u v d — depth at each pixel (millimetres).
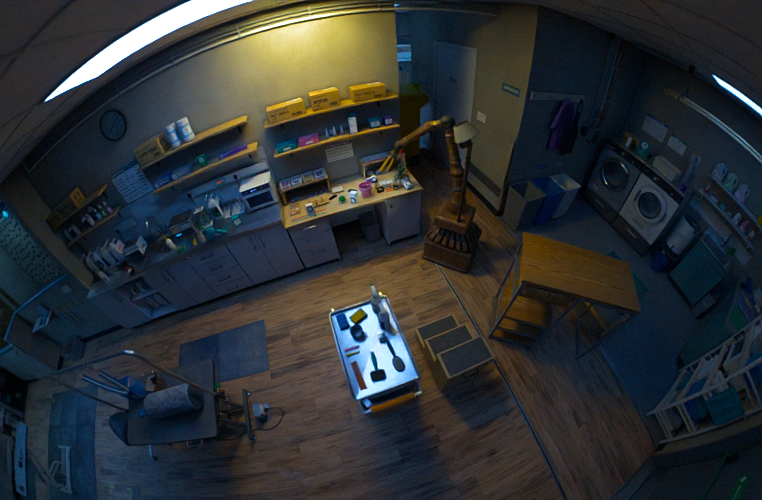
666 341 1981
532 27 1601
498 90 2472
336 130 2481
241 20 1374
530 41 1720
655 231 2456
